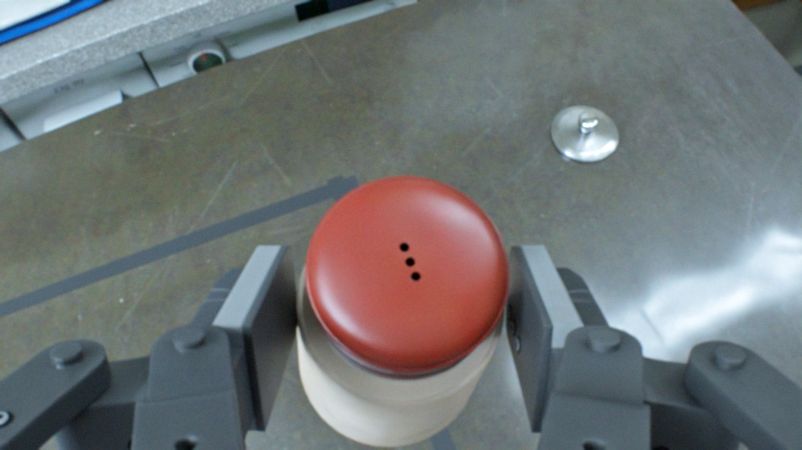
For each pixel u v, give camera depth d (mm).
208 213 579
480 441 459
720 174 564
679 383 87
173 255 558
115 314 531
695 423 82
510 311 131
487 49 662
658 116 604
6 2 653
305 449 464
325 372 131
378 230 113
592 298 114
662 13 680
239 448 62
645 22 673
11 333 526
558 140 588
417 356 106
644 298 508
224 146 618
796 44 1632
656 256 527
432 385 129
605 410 67
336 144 610
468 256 112
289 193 584
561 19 681
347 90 645
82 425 83
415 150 600
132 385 88
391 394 128
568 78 635
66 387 79
